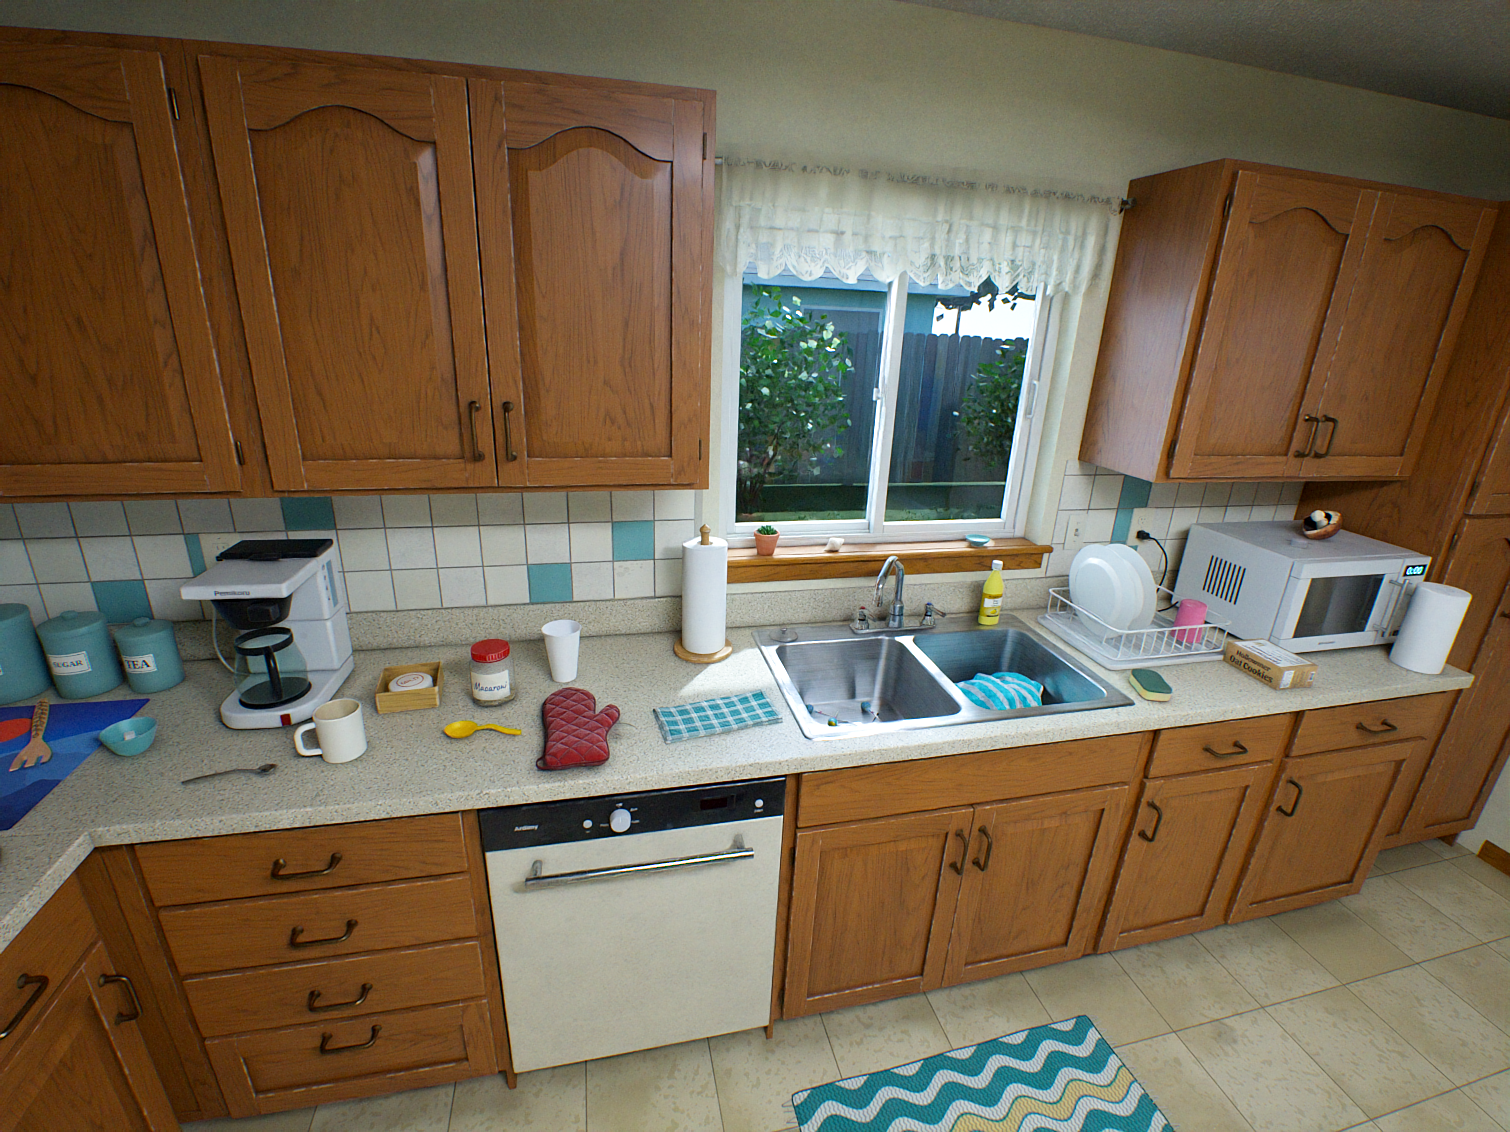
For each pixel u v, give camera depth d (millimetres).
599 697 1544
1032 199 1730
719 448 1761
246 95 1059
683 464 1423
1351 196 1573
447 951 1359
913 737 1442
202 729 1357
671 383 1369
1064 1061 1689
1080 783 1616
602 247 1254
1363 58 1636
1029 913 1737
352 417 1252
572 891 1381
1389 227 1626
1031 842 1647
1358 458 1850
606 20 1400
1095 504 2080
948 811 1551
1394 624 1928
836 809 1467
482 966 1397
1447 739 2153
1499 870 2352
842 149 1589
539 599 1778
